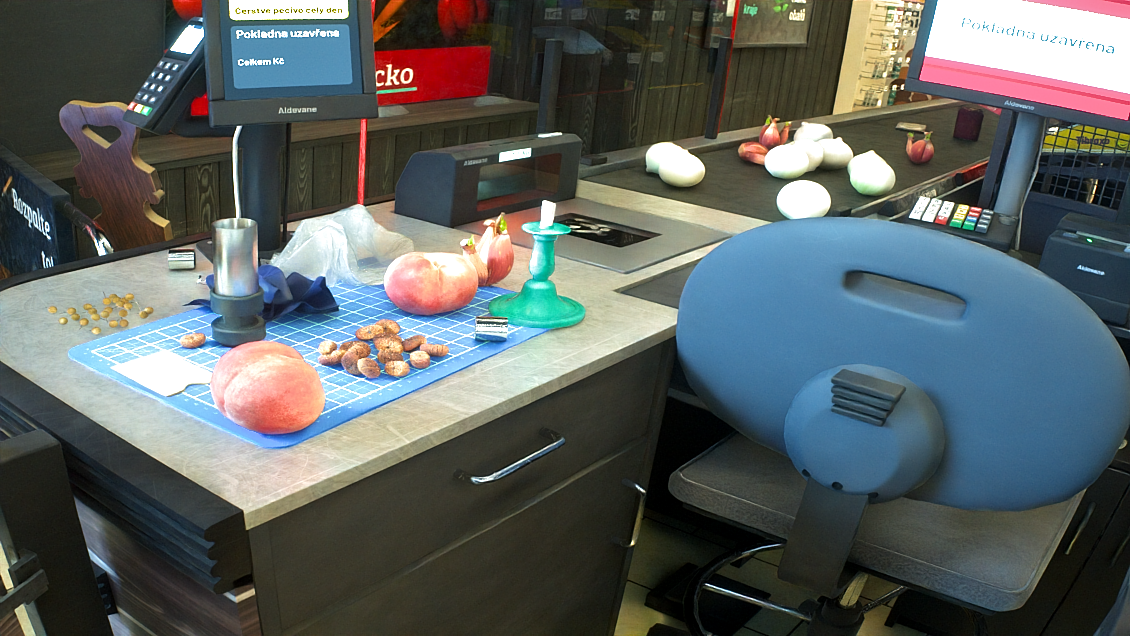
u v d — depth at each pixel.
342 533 0.786
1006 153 1.931
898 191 1.904
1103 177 1.827
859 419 0.889
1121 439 0.808
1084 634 1.416
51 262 1.480
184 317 1.011
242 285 0.914
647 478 1.215
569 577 1.160
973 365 0.843
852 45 4.956
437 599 0.938
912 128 2.756
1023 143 1.432
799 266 0.913
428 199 1.421
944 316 0.851
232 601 0.707
